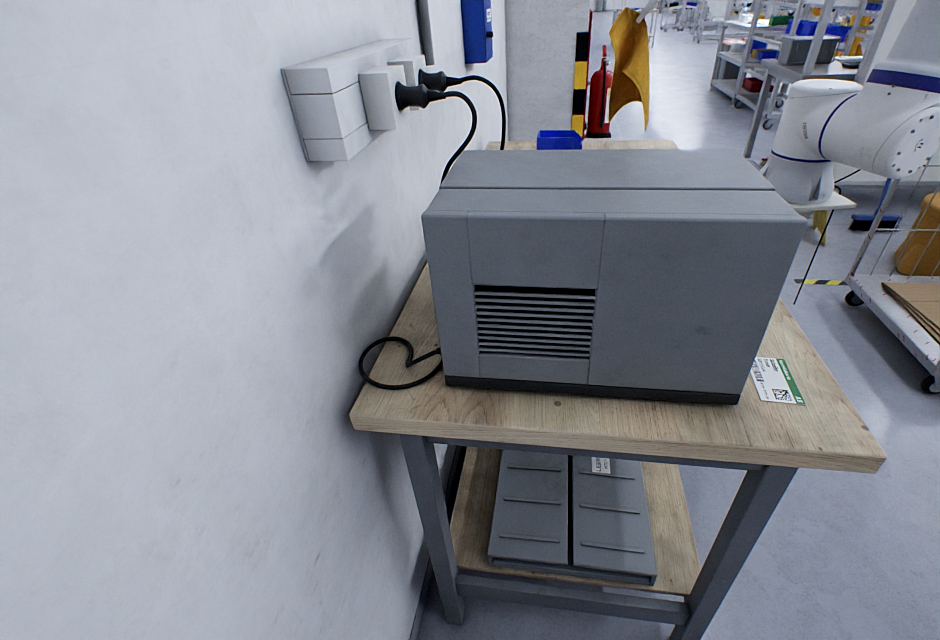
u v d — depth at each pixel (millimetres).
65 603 319
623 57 895
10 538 285
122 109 345
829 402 663
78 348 321
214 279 446
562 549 1086
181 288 407
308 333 620
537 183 617
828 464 607
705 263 532
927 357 1765
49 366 303
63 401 312
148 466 381
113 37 336
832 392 679
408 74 706
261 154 507
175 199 396
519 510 1176
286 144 553
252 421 511
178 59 393
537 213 536
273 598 566
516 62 2549
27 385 291
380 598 938
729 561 865
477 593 1126
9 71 274
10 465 283
